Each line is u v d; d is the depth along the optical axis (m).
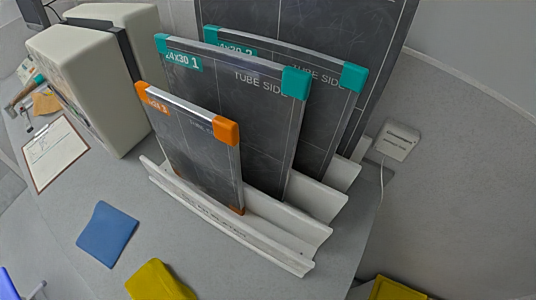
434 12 0.248
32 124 0.659
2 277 0.635
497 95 0.251
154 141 0.614
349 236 0.454
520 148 0.267
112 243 0.412
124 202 0.486
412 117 0.384
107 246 0.406
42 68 0.464
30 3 0.459
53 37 0.426
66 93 0.418
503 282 0.478
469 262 0.530
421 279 0.763
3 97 0.811
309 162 0.422
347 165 0.399
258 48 0.306
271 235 0.442
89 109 0.408
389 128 0.400
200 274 0.396
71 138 0.608
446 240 0.536
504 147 0.290
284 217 0.400
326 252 0.432
